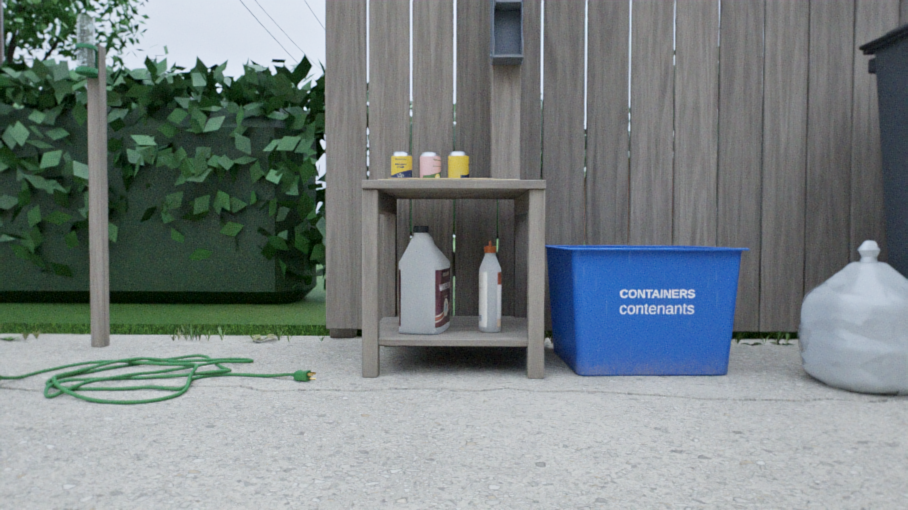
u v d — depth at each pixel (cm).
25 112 290.0
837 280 153.1
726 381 156.9
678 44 208.5
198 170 268.8
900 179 172.3
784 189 209.1
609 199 210.5
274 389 147.6
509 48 191.6
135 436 113.3
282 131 282.3
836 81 207.6
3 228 283.7
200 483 92.2
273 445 108.7
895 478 94.8
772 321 210.5
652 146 209.7
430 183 156.8
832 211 208.9
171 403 135.3
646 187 210.1
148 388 146.4
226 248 281.6
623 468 98.5
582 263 158.8
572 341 165.6
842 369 145.2
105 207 201.8
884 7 206.5
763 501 86.5
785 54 207.7
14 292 285.5
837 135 208.1
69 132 281.7
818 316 152.5
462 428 118.5
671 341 161.4
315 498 87.1
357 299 213.5
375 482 92.7
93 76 197.9
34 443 109.4
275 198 270.9
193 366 168.0
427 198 201.6
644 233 210.6
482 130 210.8
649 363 161.8
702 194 209.7
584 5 208.8
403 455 104.0
